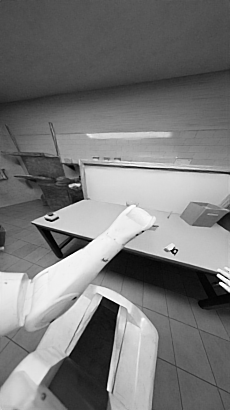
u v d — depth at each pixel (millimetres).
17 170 2218
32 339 544
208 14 569
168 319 658
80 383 164
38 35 716
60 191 1496
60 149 1732
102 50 777
